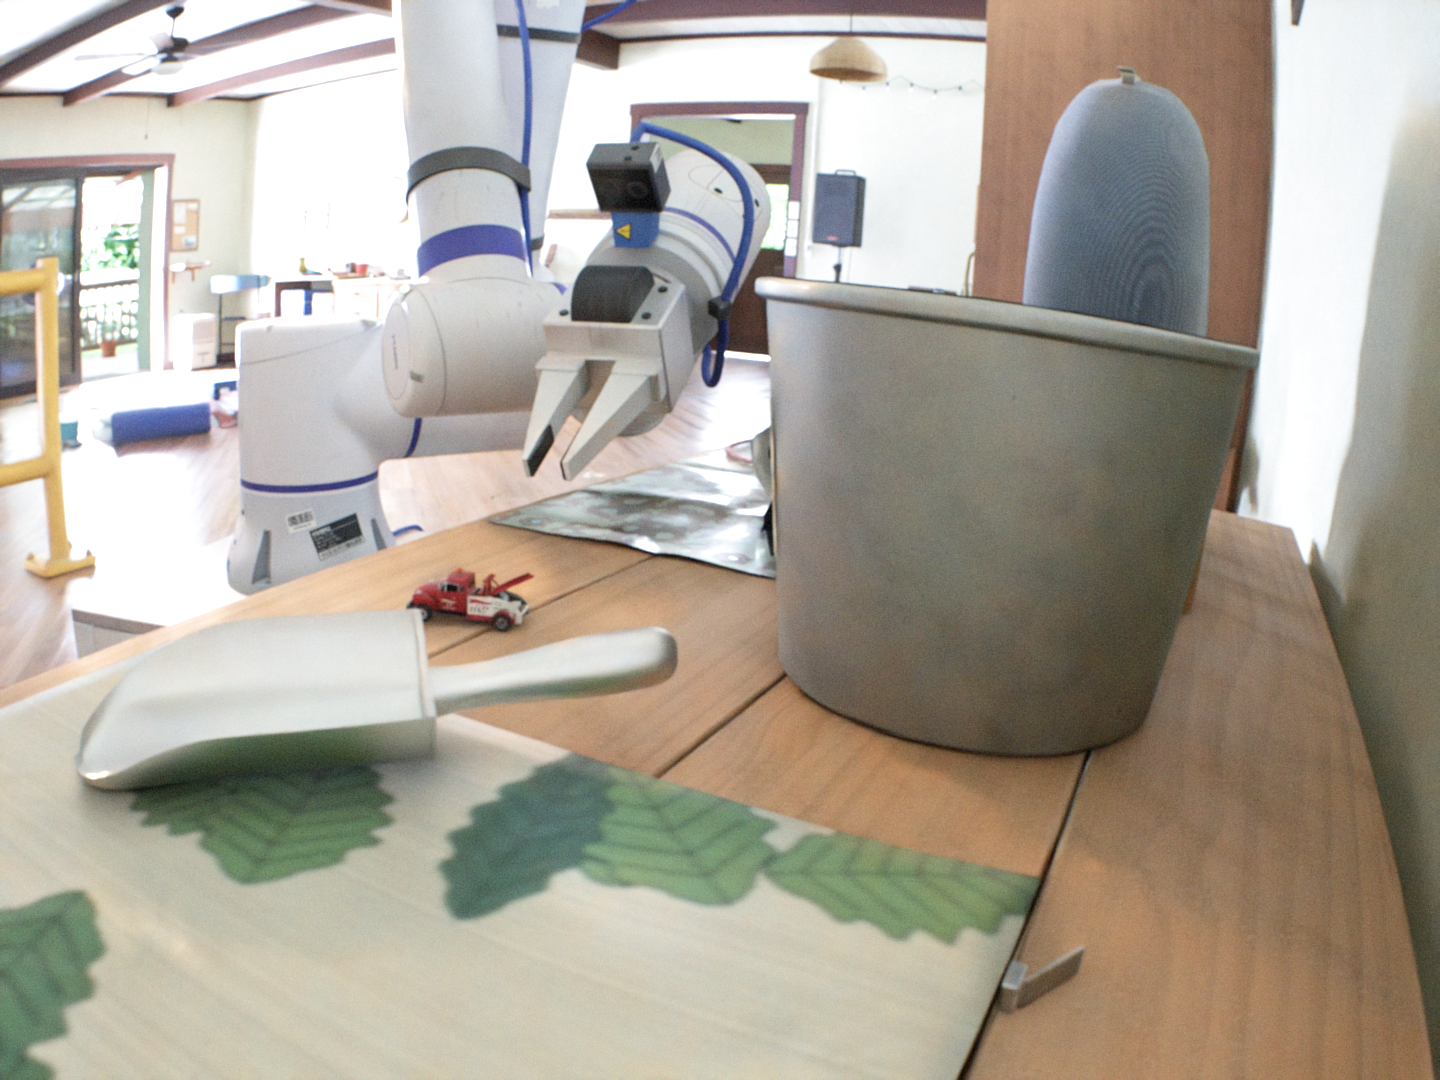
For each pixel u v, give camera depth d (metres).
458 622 0.496
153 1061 0.206
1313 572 0.826
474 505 4.142
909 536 0.368
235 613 0.490
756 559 0.619
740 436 6.041
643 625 0.508
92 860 0.278
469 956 0.261
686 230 0.640
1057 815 0.352
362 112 8.114
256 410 0.999
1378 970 0.260
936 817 0.348
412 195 0.735
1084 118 0.565
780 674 0.462
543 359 0.610
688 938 0.271
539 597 0.538
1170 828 0.345
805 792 0.361
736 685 0.446
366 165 8.258
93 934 0.245
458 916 0.277
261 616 0.488
